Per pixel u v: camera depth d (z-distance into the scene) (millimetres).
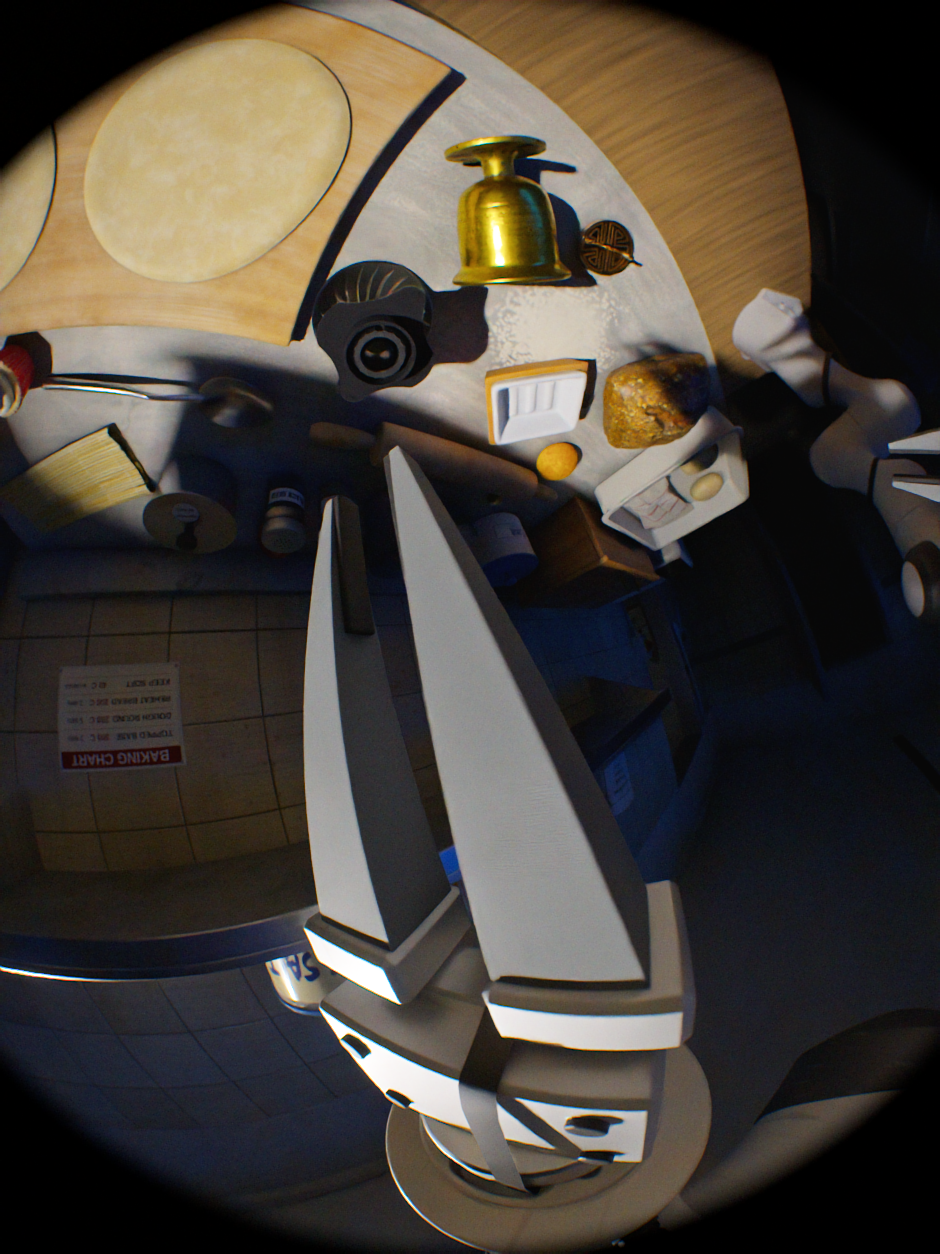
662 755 1141
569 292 179
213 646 375
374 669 52
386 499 408
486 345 234
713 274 187
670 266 132
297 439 286
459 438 357
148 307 75
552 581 604
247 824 310
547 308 197
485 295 181
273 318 142
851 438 176
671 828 994
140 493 231
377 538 393
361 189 69
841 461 209
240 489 319
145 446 194
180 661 335
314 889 209
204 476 244
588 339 233
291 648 454
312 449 307
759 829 910
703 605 2203
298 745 403
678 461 384
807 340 168
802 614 1096
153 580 321
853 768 727
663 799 1021
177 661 332
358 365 162
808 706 1412
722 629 2066
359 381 173
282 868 253
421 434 310
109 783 205
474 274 125
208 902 158
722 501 581
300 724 418
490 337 226
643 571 640
